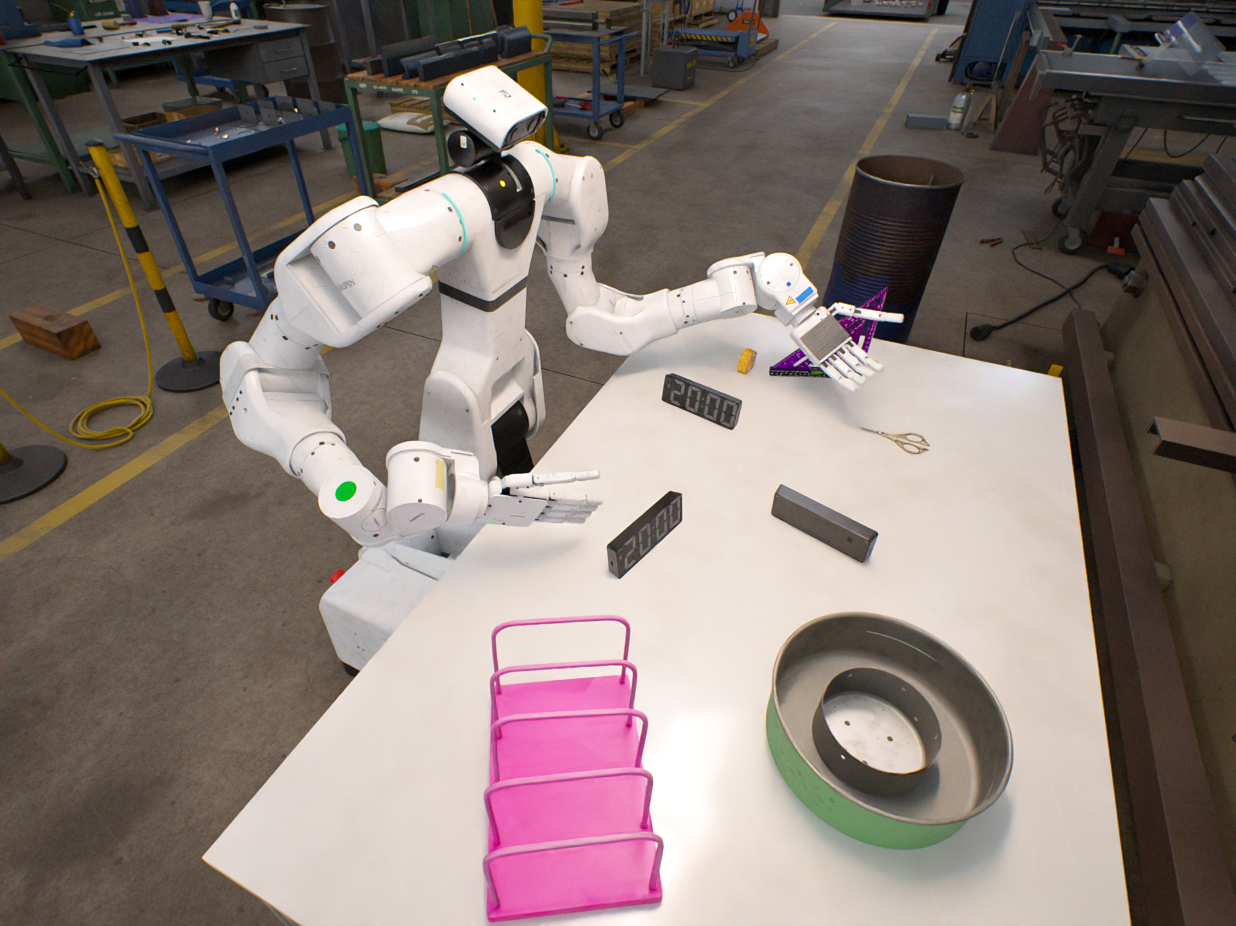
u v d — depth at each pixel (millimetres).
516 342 1153
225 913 1344
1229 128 3385
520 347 1175
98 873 1397
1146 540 1760
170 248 3944
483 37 4243
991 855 696
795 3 15177
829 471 1172
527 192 988
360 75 3667
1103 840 708
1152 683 1430
